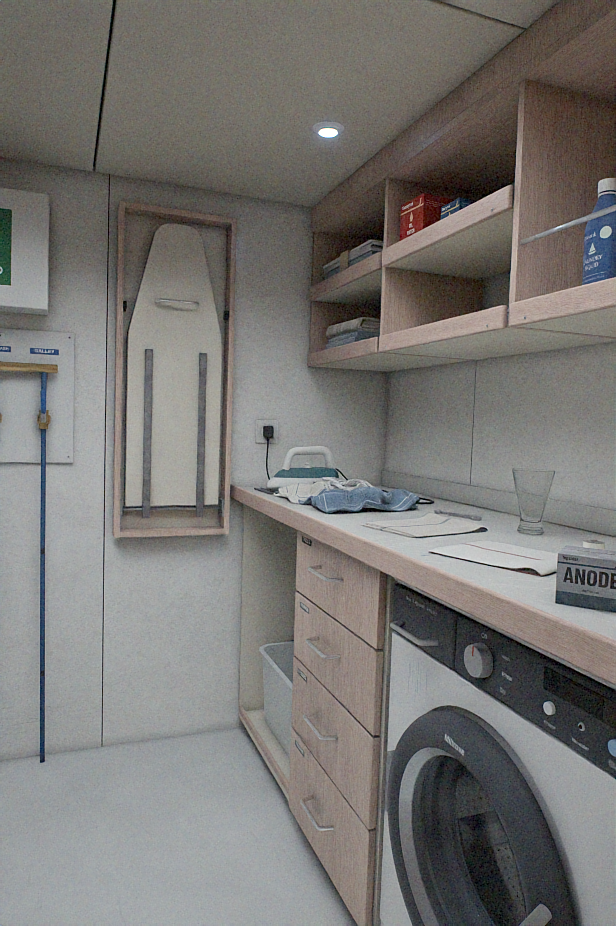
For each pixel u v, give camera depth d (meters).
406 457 2.327
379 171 1.801
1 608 2.025
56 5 1.202
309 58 1.356
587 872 0.785
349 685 1.385
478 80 1.369
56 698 2.105
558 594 0.856
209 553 2.258
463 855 1.152
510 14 1.186
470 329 1.385
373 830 1.299
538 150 1.265
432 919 1.061
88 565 2.112
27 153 1.896
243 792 1.929
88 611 2.123
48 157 1.922
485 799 1.280
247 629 2.308
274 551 2.324
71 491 2.077
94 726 2.156
